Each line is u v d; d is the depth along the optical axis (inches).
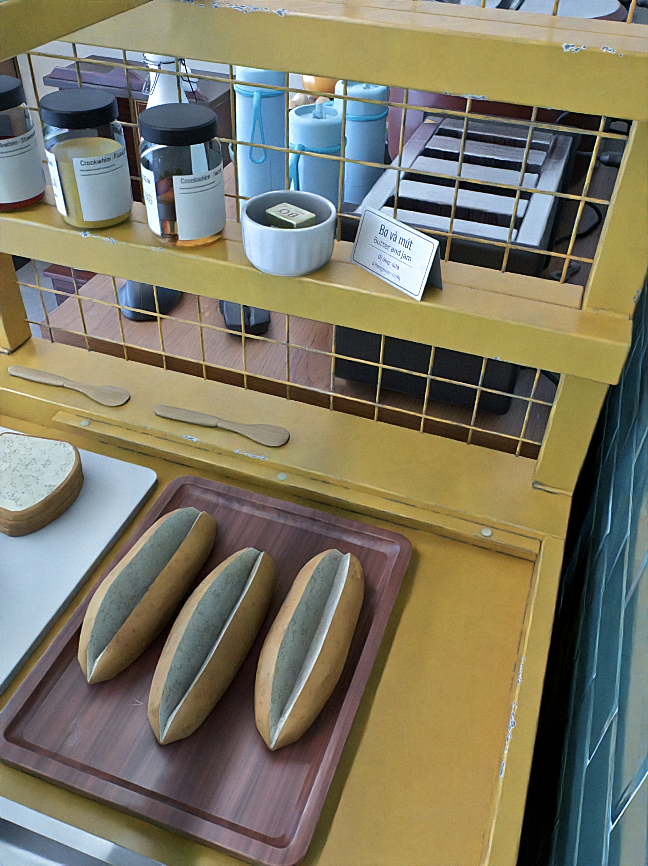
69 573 27.08
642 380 27.32
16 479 28.70
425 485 29.39
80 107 25.12
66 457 29.73
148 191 25.64
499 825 19.91
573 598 31.23
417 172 24.85
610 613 22.09
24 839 20.29
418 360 32.63
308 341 38.00
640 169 21.37
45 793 21.74
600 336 23.25
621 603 20.85
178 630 23.36
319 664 22.50
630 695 17.02
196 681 22.18
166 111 25.06
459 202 31.72
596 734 19.86
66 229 27.62
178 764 22.00
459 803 21.86
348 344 33.35
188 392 33.35
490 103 41.19
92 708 23.23
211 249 26.75
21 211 28.59
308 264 25.12
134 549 25.74
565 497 29.11
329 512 30.32
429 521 28.48
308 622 24.51
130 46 22.51
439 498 28.88
